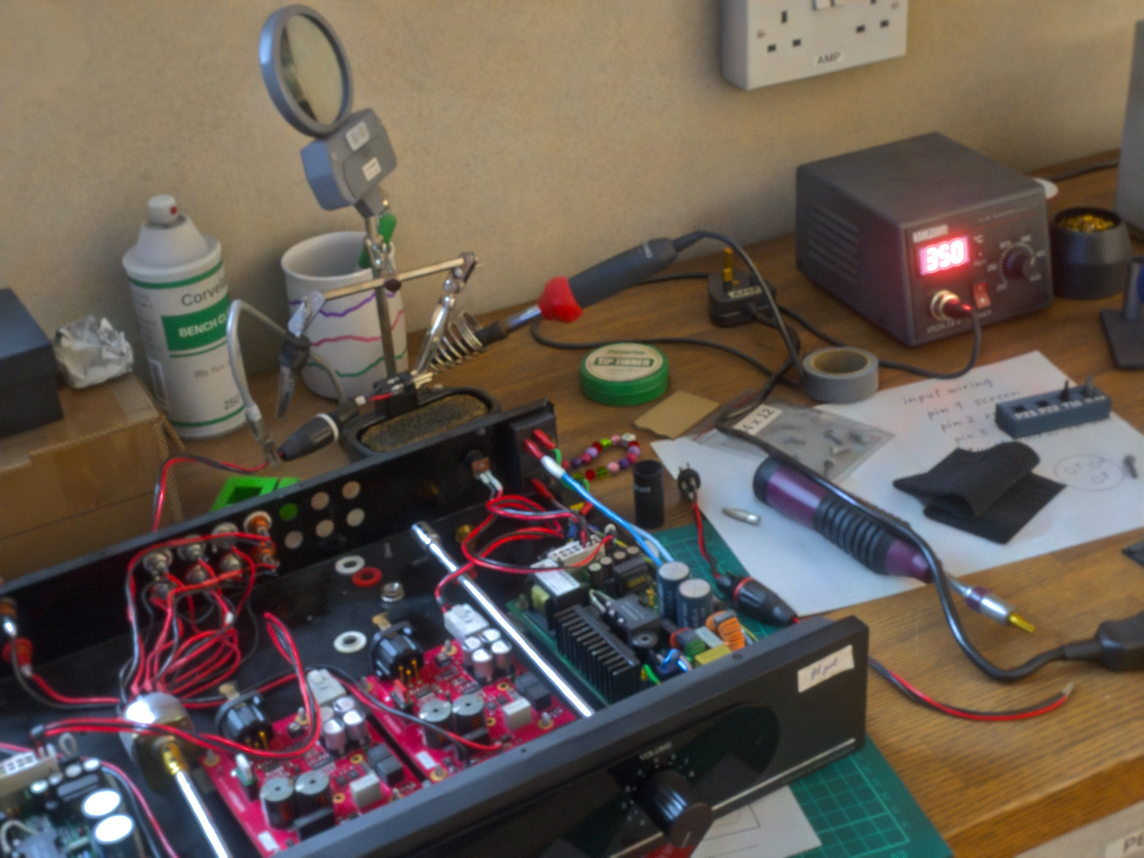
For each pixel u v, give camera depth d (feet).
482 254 4.053
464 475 3.146
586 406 3.665
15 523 3.135
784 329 3.466
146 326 3.529
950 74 4.416
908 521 3.182
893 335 3.795
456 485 3.146
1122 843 2.713
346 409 3.255
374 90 3.733
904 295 3.706
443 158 3.886
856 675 2.510
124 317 3.728
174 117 3.565
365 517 3.067
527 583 2.765
